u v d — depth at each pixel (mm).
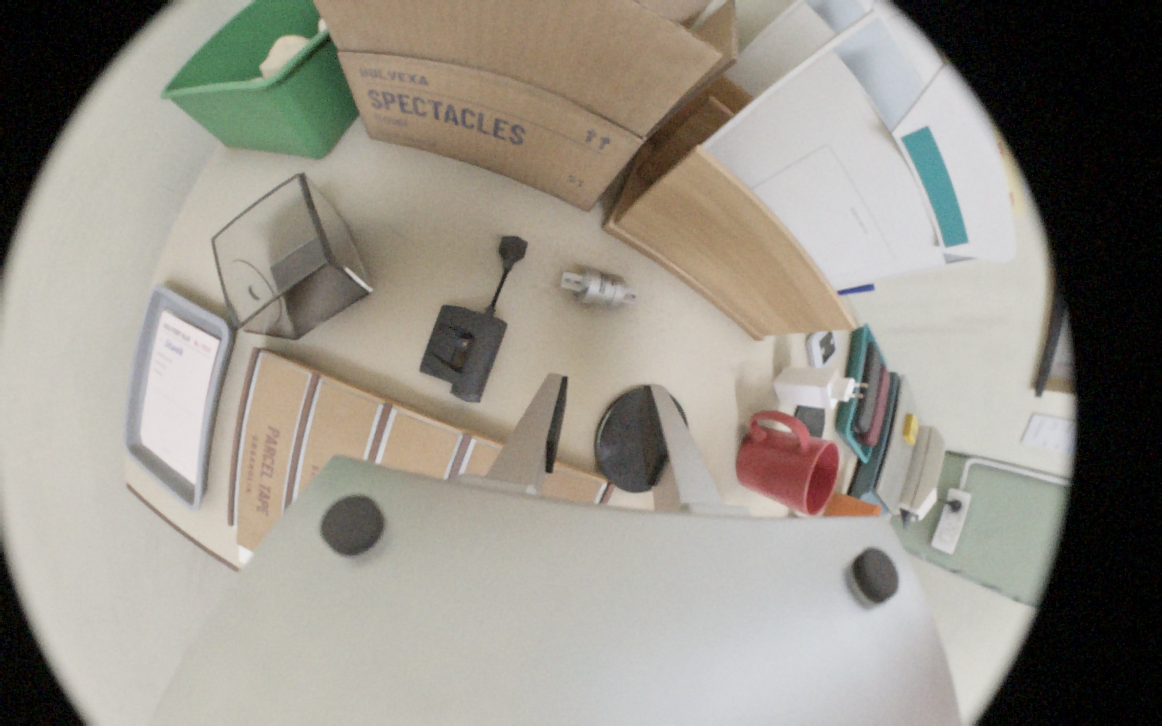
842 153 68
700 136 145
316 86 106
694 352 266
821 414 318
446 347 215
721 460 289
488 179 210
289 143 143
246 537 180
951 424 318
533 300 231
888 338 338
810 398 250
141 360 143
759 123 93
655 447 67
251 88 69
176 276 154
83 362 89
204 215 152
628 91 95
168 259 147
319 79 103
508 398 237
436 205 205
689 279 243
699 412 275
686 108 159
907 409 328
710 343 269
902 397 312
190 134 106
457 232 212
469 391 207
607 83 94
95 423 116
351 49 82
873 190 69
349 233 194
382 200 195
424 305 215
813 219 115
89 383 102
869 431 323
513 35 75
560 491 228
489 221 216
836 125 59
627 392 253
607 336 246
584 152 157
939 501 381
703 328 265
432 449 205
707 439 281
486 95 124
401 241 204
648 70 77
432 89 122
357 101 132
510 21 66
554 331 237
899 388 320
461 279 218
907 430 318
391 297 209
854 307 334
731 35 56
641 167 208
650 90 89
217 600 395
